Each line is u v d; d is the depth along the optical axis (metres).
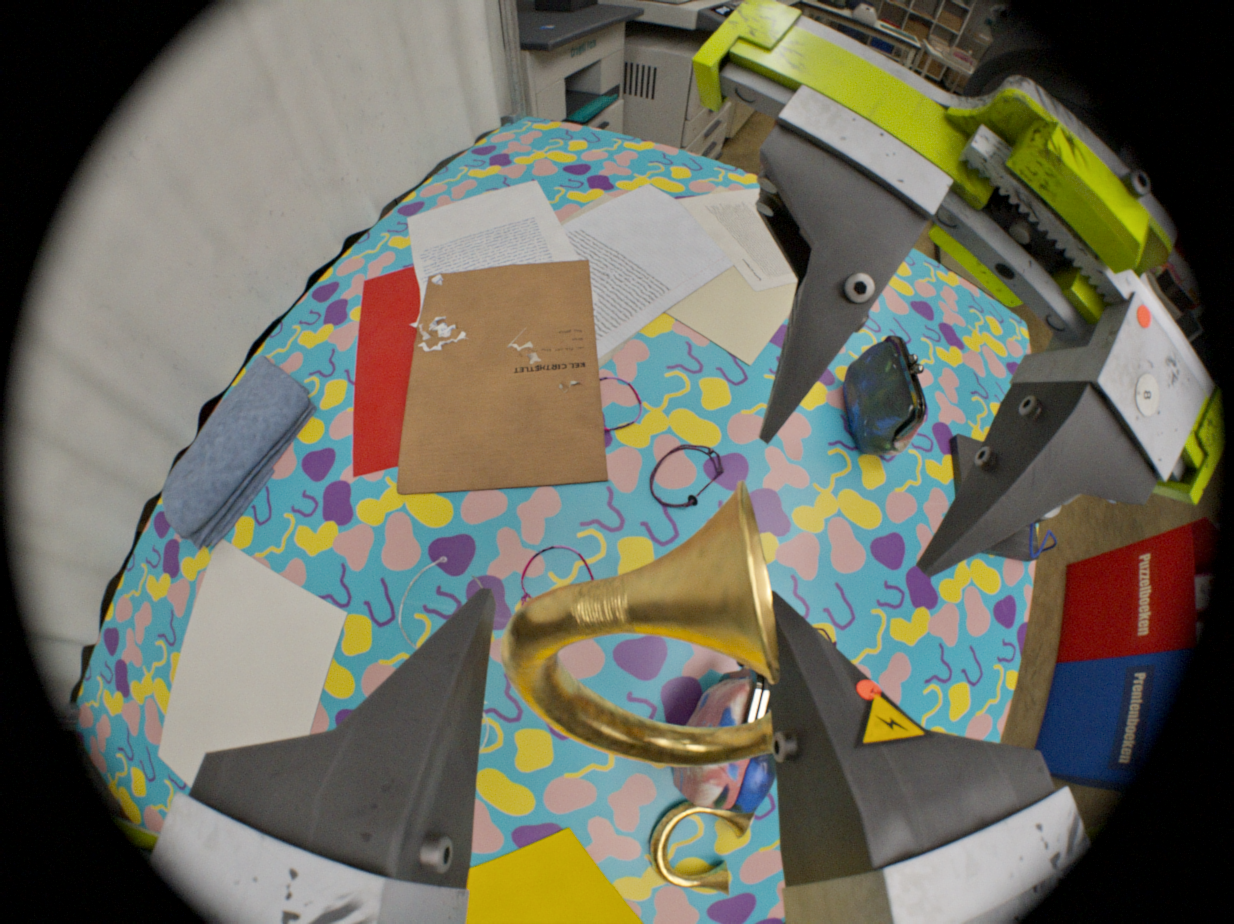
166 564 0.362
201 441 0.370
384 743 0.052
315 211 0.467
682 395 0.459
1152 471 0.055
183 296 0.342
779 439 0.443
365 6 0.317
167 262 0.305
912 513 0.414
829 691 0.063
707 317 0.499
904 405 0.361
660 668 0.357
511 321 0.482
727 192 0.605
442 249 0.541
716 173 0.631
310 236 0.488
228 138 0.295
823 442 0.443
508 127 0.688
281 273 0.465
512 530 0.400
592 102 1.000
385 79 0.427
